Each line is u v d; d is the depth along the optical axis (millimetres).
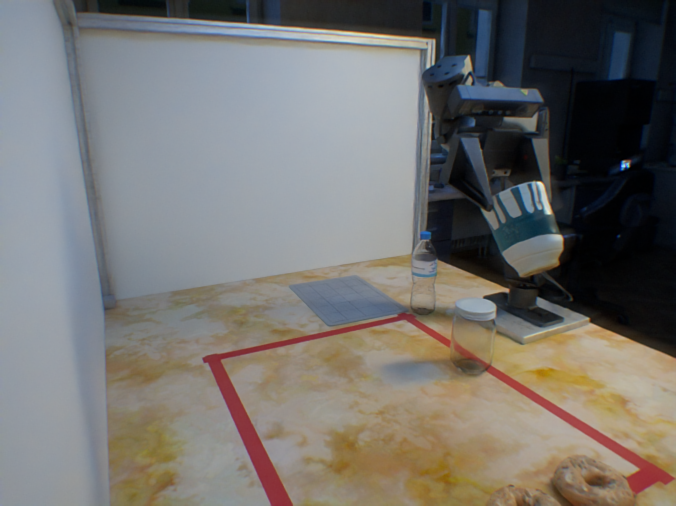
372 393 803
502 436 689
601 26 4208
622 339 987
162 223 1231
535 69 3933
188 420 732
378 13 3106
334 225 1464
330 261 1491
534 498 546
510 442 676
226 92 1219
